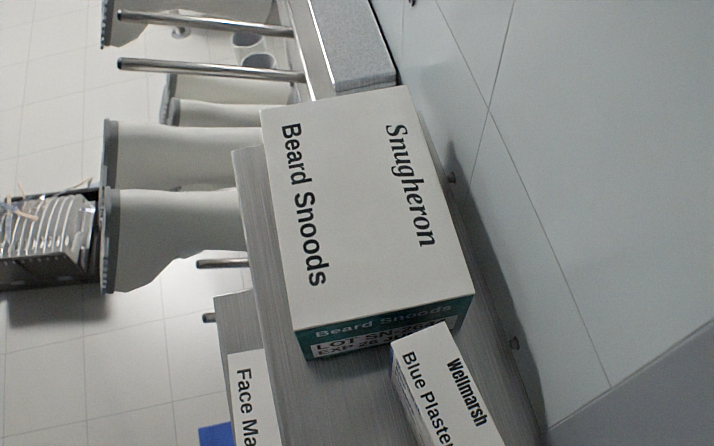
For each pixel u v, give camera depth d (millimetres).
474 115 431
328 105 495
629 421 285
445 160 542
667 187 220
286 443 436
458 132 481
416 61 562
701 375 218
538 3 289
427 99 555
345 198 449
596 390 322
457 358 380
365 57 652
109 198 852
